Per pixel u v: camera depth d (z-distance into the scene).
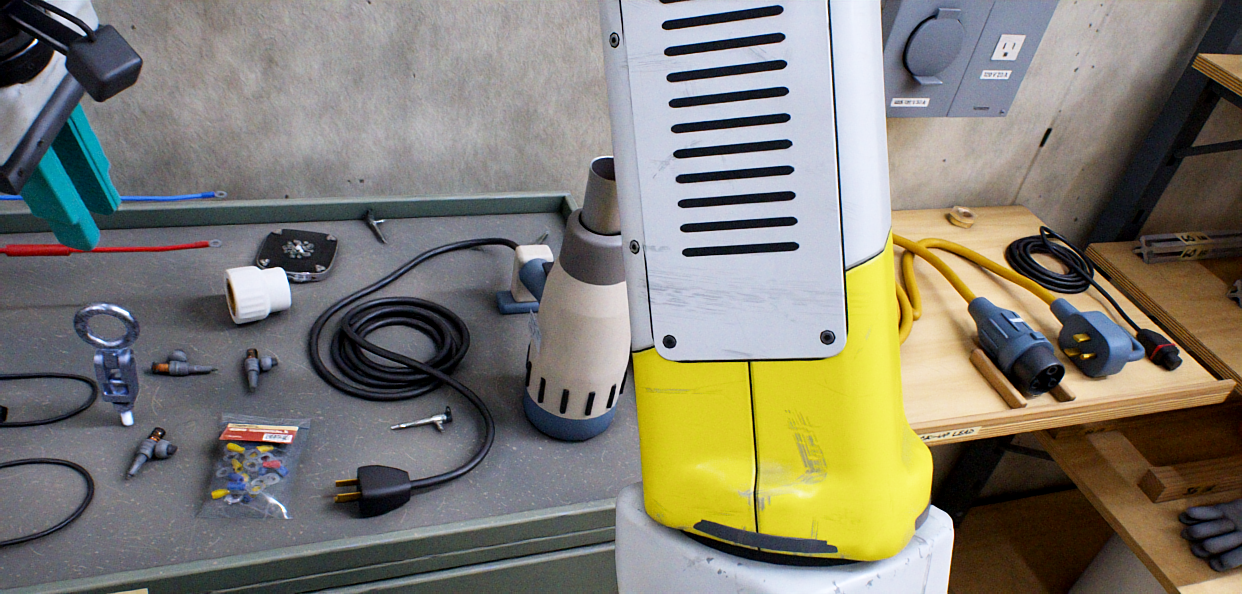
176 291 0.859
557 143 1.082
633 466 0.787
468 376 0.837
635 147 0.272
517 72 1.010
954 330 1.122
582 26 1.000
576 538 0.732
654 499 0.295
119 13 0.850
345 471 0.733
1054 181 1.395
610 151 1.112
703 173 0.267
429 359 0.845
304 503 0.703
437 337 0.860
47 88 0.496
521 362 0.863
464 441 0.777
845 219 0.259
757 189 0.263
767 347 0.271
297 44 0.918
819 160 0.256
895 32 1.001
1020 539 1.863
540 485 0.754
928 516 0.318
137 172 0.948
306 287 0.893
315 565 0.655
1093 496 1.432
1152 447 1.537
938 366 1.062
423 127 1.016
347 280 0.911
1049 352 1.025
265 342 0.827
